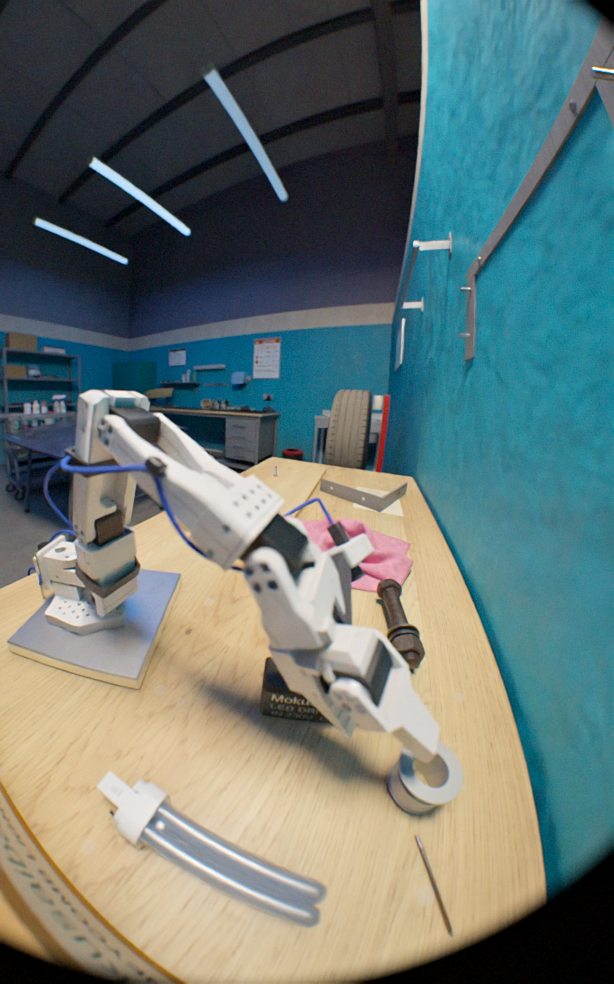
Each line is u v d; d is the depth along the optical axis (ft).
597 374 0.419
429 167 1.921
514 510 0.781
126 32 3.506
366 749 0.432
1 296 9.755
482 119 0.712
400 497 2.163
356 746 0.443
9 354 10.573
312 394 11.096
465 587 0.983
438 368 2.184
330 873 0.188
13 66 3.657
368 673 0.328
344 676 0.345
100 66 4.580
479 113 0.716
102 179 10.041
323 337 10.491
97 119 6.674
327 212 9.453
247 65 4.885
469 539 1.137
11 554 4.488
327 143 8.099
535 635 0.490
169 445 0.619
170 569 1.179
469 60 0.572
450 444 1.691
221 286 12.671
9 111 5.240
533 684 0.416
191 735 0.484
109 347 15.703
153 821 0.262
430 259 2.417
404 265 4.874
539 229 0.578
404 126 6.521
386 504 1.936
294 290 10.802
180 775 0.387
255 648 0.768
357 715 0.313
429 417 2.434
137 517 6.793
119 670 0.603
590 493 0.424
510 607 0.656
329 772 0.391
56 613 0.723
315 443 9.585
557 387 0.590
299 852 0.234
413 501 2.085
